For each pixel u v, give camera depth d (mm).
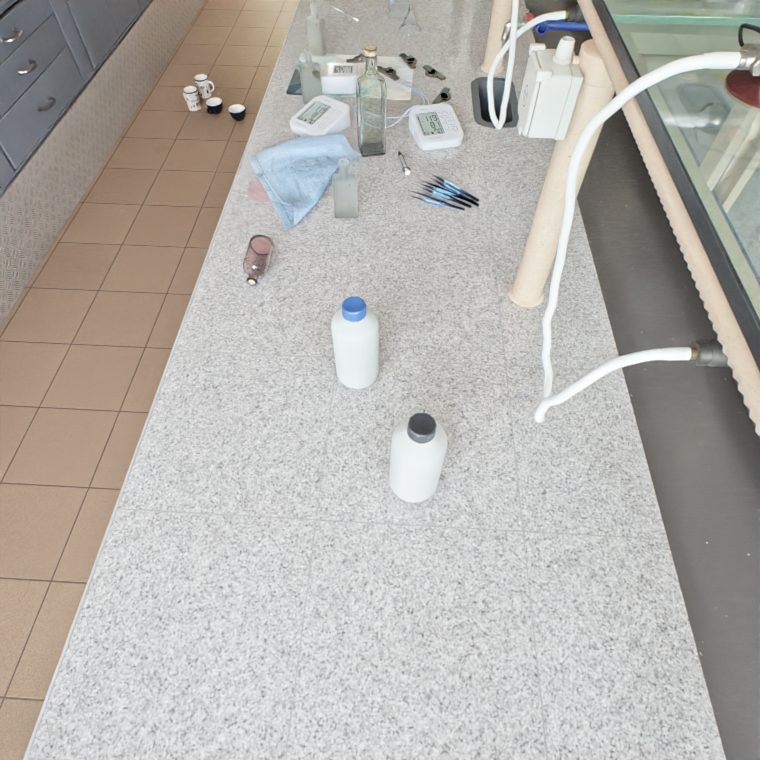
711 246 401
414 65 1560
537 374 914
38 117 2299
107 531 750
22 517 1673
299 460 817
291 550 736
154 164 2804
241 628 677
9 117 2131
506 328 975
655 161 493
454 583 710
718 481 907
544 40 1912
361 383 880
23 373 2001
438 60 1600
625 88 533
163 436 840
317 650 663
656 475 913
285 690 637
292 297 1020
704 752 603
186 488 789
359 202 1193
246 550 735
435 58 1608
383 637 672
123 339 2100
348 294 1025
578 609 692
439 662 655
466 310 1001
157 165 2799
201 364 924
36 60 2270
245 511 768
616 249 1253
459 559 729
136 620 682
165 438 838
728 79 536
